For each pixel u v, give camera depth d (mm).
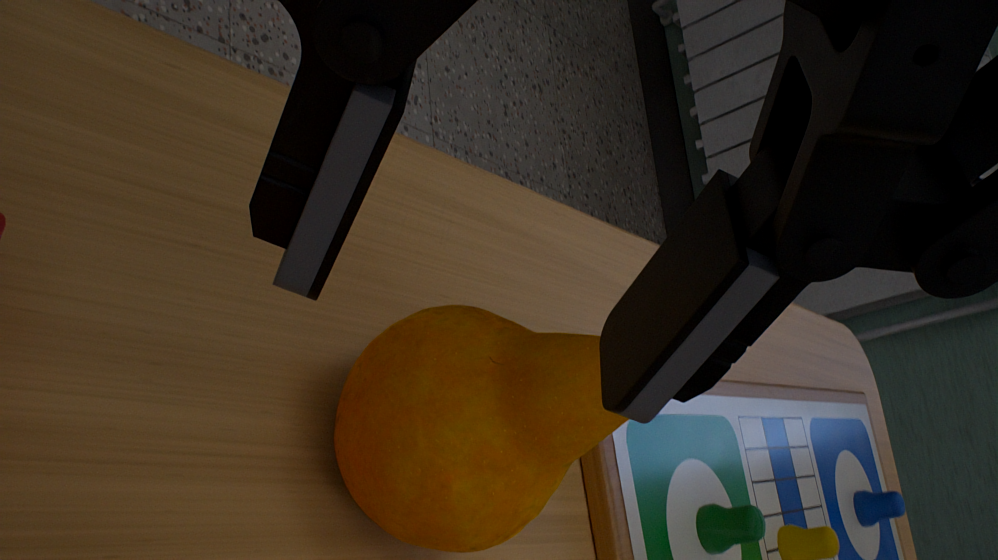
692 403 448
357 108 113
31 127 235
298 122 119
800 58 121
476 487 245
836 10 103
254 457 260
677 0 2112
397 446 245
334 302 300
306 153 122
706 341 136
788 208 120
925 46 102
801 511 513
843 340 692
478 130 1669
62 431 220
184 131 272
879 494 576
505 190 395
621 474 381
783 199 122
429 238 346
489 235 377
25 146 232
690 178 2151
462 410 243
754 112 1935
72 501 217
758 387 515
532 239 401
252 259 279
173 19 1195
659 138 2216
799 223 120
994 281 125
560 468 255
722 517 414
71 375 225
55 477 216
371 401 251
